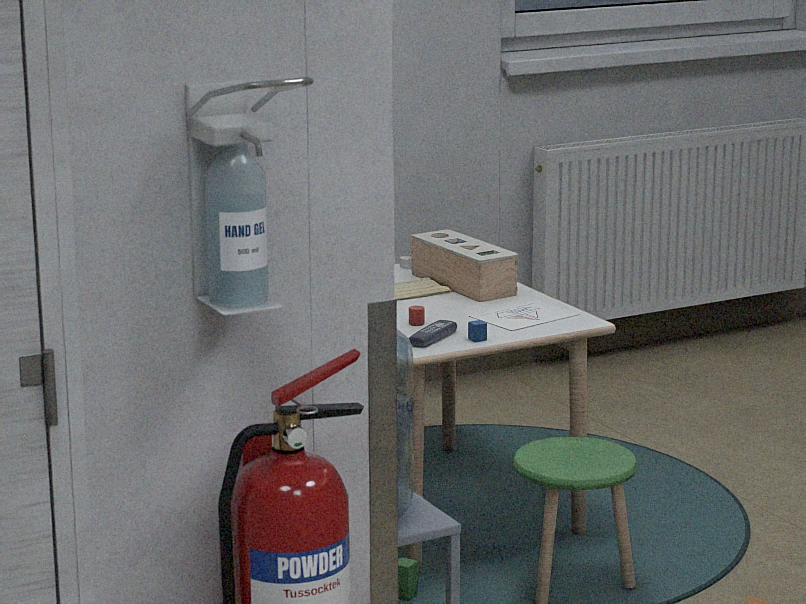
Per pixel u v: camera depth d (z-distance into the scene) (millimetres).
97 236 2055
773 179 5547
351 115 2173
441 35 4970
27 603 2113
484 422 4873
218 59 2073
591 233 5258
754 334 5665
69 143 2000
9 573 2093
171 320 2125
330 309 2225
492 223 5202
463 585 3846
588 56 5172
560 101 5211
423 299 4173
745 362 5383
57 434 2078
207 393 2172
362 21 2149
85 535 2127
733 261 5543
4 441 2050
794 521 4192
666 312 5586
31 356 2038
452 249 4218
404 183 5028
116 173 2047
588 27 5324
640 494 4346
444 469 4516
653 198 5339
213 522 2219
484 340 3847
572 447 3827
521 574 3899
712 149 5397
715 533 4112
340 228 2204
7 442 2052
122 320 2095
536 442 3858
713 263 5507
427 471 4503
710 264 5511
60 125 1990
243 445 2091
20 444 2060
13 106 1960
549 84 5179
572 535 4105
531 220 5264
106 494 2140
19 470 2067
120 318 2093
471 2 4990
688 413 4936
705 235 5465
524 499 4319
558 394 5101
